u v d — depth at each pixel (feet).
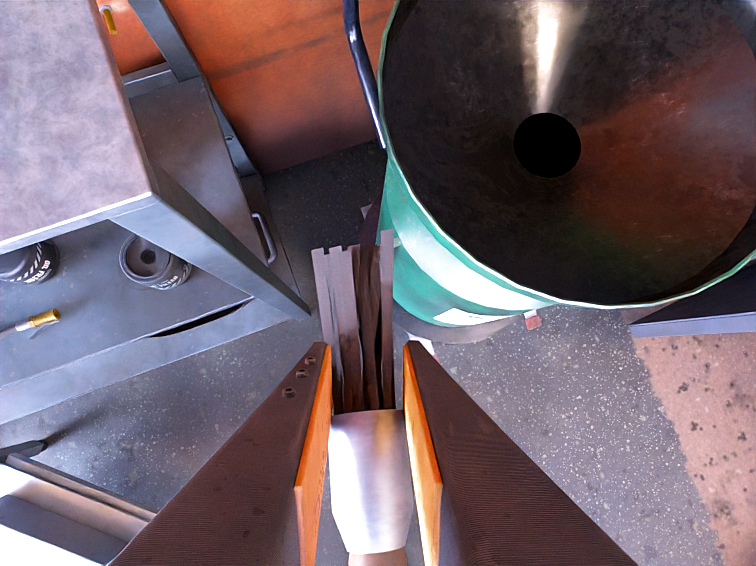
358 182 3.952
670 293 1.336
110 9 1.749
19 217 0.848
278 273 3.425
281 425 0.304
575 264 1.486
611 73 1.686
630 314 3.899
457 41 1.589
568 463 3.716
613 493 3.700
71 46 0.896
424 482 0.300
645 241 1.517
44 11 0.903
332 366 0.476
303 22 2.371
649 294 1.411
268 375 3.709
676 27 1.602
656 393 3.820
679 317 3.273
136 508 3.135
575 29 1.663
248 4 2.136
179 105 2.261
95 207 0.856
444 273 2.040
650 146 1.644
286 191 3.916
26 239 0.858
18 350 2.078
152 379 3.668
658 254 1.483
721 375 3.862
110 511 3.072
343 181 3.948
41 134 0.870
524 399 3.768
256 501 0.233
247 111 2.939
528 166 2.998
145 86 2.223
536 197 1.652
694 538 3.680
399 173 1.302
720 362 3.877
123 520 3.068
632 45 1.650
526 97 1.730
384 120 1.317
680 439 3.778
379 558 0.409
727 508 3.721
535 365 3.809
